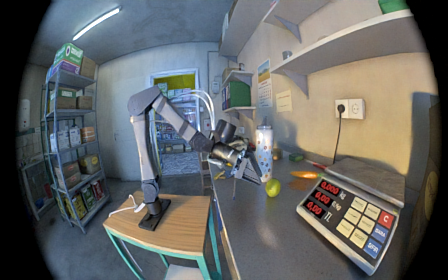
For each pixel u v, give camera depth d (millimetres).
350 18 233
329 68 479
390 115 180
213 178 598
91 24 581
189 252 264
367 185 165
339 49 287
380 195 116
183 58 2337
